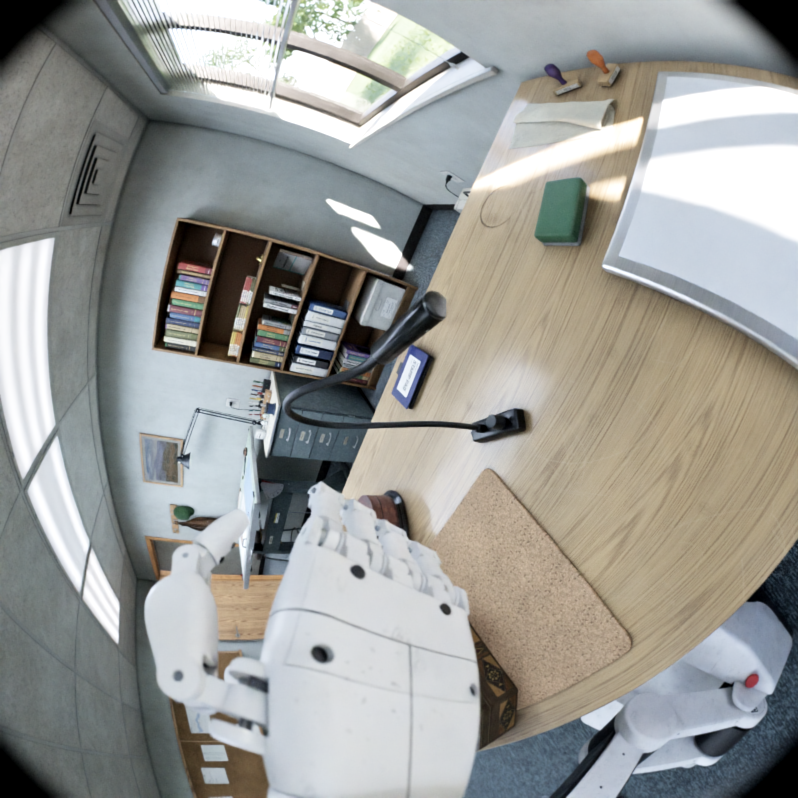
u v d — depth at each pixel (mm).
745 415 178
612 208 317
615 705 469
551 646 304
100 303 1617
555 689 271
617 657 226
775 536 124
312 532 104
